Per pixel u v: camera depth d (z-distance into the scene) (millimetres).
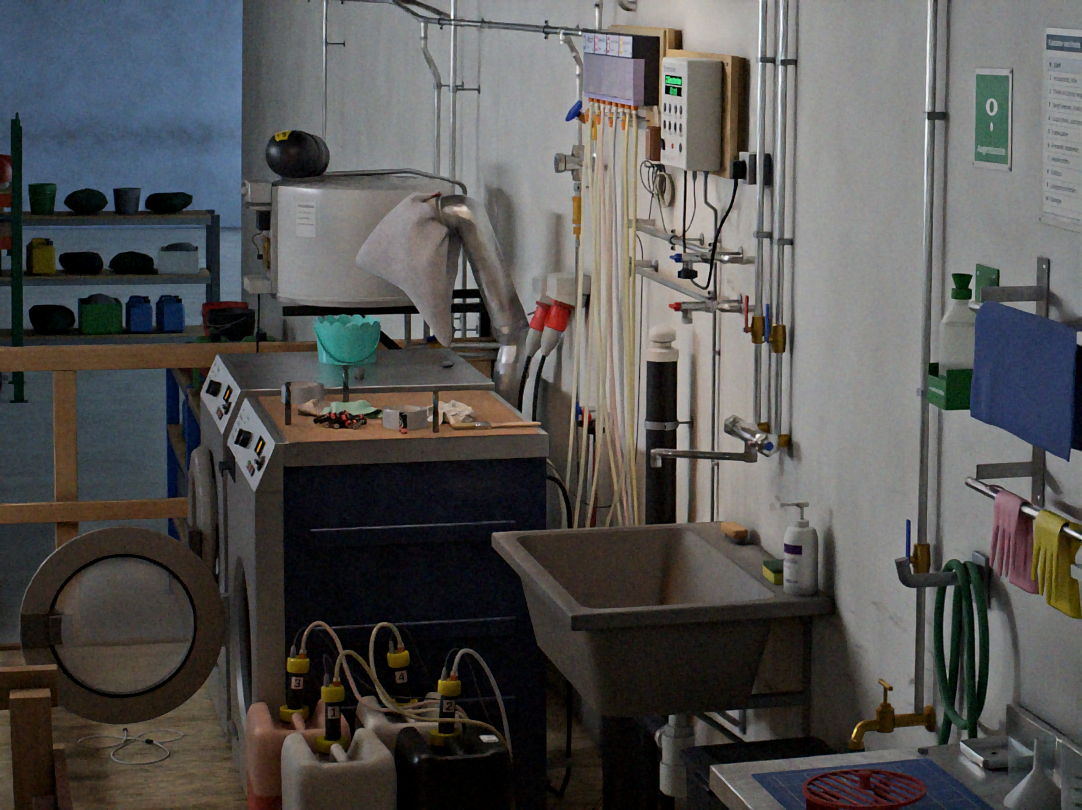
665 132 5863
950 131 4539
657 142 6185
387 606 6143
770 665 5546
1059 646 4093
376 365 7307
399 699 6089
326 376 7070
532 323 7279
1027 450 4216
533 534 5660
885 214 4853
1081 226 4010
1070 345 3734
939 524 4591
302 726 5845
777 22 5486
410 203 7301
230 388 6941
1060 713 4089
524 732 6291
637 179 6608
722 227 5878
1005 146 4297
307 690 6078
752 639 5119
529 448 6252
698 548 5669
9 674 4721
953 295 4348
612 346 6523
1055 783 3897
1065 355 3745
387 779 5616
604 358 6443
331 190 7780
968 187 4459
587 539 5702
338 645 6009
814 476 5255
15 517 7767
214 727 7072
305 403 6421
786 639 5438
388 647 6149
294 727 5953
